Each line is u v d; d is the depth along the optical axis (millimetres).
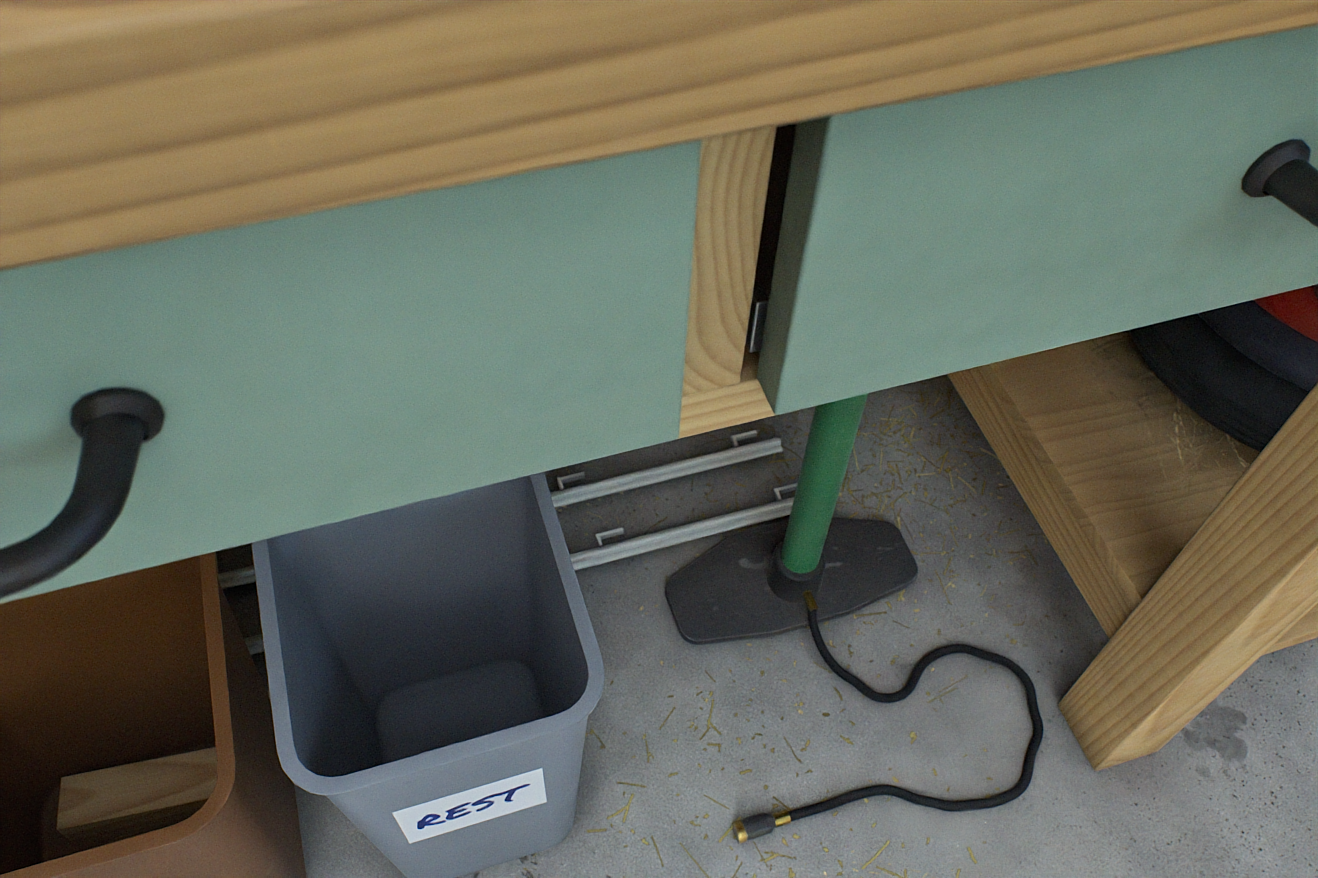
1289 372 903
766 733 1041
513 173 218
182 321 254
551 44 197
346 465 313
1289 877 975
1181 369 979
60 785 989
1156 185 327
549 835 932
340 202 210
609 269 283
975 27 224
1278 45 295
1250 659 871
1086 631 1113
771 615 1102
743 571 1131
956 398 1289
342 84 190
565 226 267
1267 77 304
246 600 1110
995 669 1086
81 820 929
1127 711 950
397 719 1036
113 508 253
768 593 1117
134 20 172
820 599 1114
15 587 241
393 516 855
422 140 204
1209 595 811
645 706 1054
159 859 689
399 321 275
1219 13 242
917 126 277
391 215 248
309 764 714
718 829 987
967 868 973
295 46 182
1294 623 826
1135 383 1037
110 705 927
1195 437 1001
